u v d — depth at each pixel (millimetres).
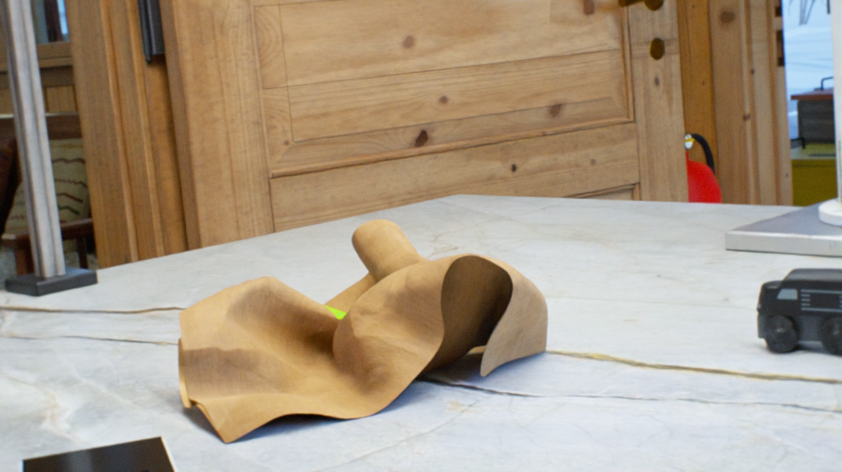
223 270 1193
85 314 1045
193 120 1733
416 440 646
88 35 1827
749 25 2511
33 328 1008
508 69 2029
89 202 3972
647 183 2210
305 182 1836
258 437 675
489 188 2021
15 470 657
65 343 944
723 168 2586
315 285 1079
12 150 4377
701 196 2435
